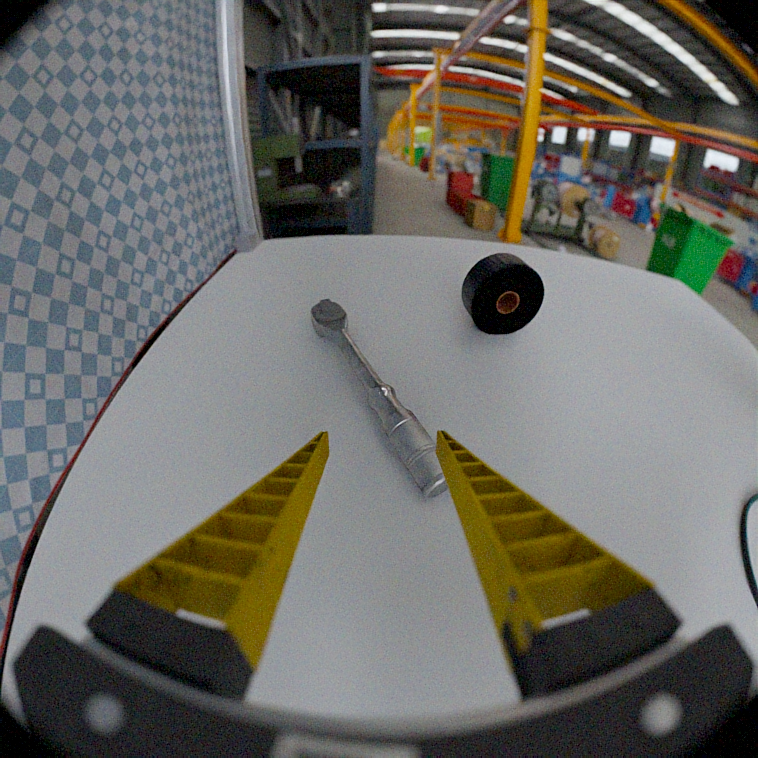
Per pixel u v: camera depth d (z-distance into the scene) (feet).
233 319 1.207
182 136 1.023
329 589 0.495
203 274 1.492
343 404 0.858
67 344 0.642
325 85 5.204
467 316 1.218
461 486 0.335
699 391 0.876
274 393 0.887
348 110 9.888
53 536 0.455
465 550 0.551
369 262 1.640
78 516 0.520
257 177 3.879
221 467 0.691
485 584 0.223
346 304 1.278
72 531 0.484
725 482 0.547
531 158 7.870
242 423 0.799
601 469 0.668
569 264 1.837
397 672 0.373
